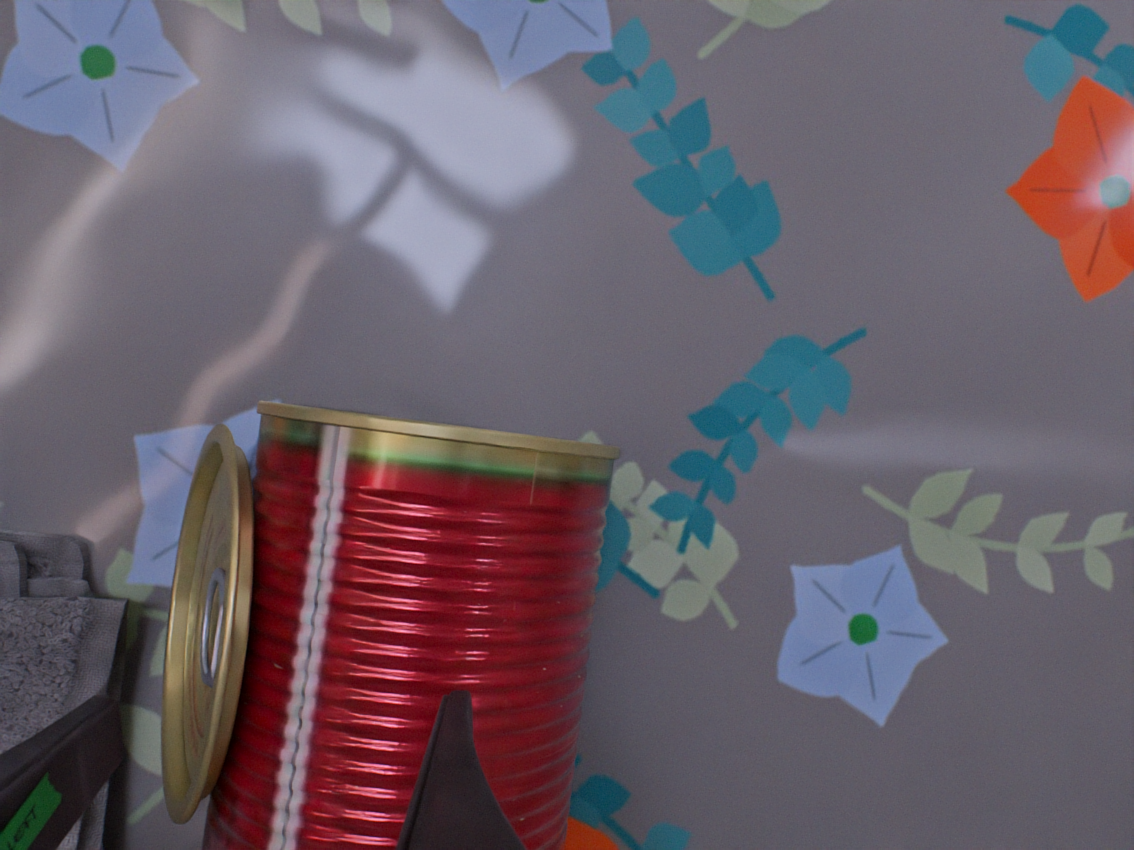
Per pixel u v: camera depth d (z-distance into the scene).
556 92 0.259
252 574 0.182
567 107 0.259
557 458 0.185
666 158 0.262
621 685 0.263
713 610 0.266
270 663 0.180
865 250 0.268
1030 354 0.274
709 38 0.263
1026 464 0.274
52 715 0.230
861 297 0.268
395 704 0.172
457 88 0.256
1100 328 0.276
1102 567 0.277
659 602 0.264
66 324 0.247
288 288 0.253
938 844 0.273
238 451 0.206
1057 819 0.277
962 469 0.272
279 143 0.252
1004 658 0.274
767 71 0.265
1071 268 0.274
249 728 0.182
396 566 0.173
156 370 0.250
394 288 0.255
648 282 0.262
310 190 0.253
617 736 0.264
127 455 0.249
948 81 0.270
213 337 0.251
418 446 0.173
